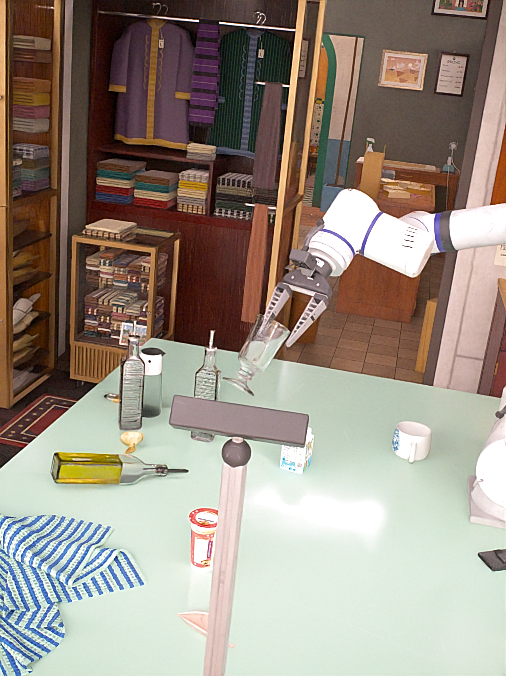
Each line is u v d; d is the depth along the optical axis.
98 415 2.153
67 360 4.515
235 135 4.510
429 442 2.074
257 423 0.703
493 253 3.655
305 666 1.323
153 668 1.284
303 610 1.461
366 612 1.473
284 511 1.782
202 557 1.525
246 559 1.595
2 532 1.534
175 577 1.517
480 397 2.553
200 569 1.536
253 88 4.414
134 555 1.570
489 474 1.602
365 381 2.587
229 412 0.707
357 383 2.564
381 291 5.819
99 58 4.439
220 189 4.524
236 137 4.513
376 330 5.618
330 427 2.227
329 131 10.055
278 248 4.031
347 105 9.858
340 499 1.856
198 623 1.382
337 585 1.542
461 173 3.605
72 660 1.282
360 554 1.650
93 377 4.108
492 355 3.496
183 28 4.523
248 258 4.117
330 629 1.418
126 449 1.985
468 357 3.830
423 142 8.330
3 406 3.820
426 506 1.864
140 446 2.008
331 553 1.644
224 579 0.763
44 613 1.371
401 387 2.568
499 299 3.547
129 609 1.415
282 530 1.708
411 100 8.227
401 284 5.772
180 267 4.666
